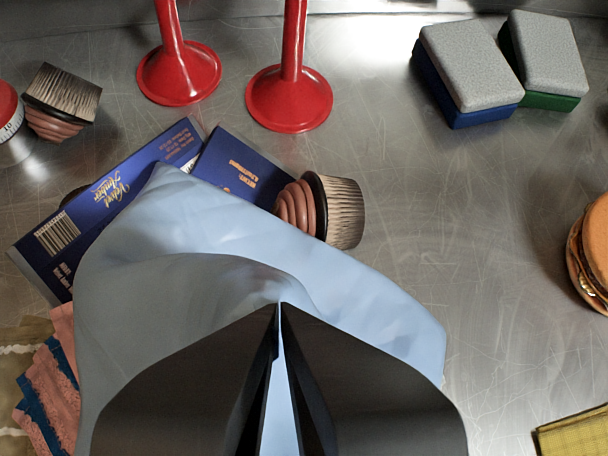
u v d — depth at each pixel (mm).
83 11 450
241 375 87
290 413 191
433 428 69
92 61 462
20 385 305
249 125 442
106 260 258
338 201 351
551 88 439
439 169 436
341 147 438
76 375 286
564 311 390
